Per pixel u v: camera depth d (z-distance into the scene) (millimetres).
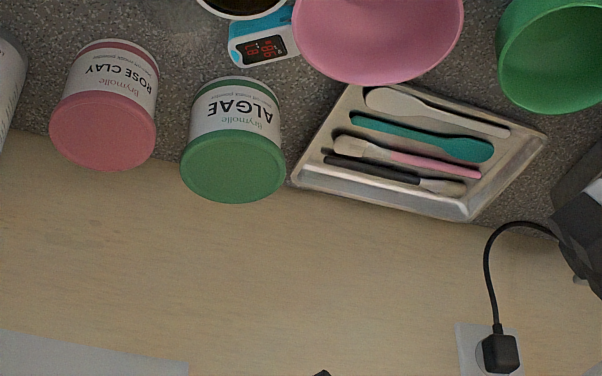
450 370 676
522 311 762
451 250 778
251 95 579
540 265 820
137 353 566
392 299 704
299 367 617
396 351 667
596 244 121
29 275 568
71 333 553
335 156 682
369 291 700
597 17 526
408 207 721
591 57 551
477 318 731
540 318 766
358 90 610
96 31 542
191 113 595
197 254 650
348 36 535
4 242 576
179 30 548
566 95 556
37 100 602
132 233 636
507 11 503
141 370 556
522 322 752
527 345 734
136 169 682
